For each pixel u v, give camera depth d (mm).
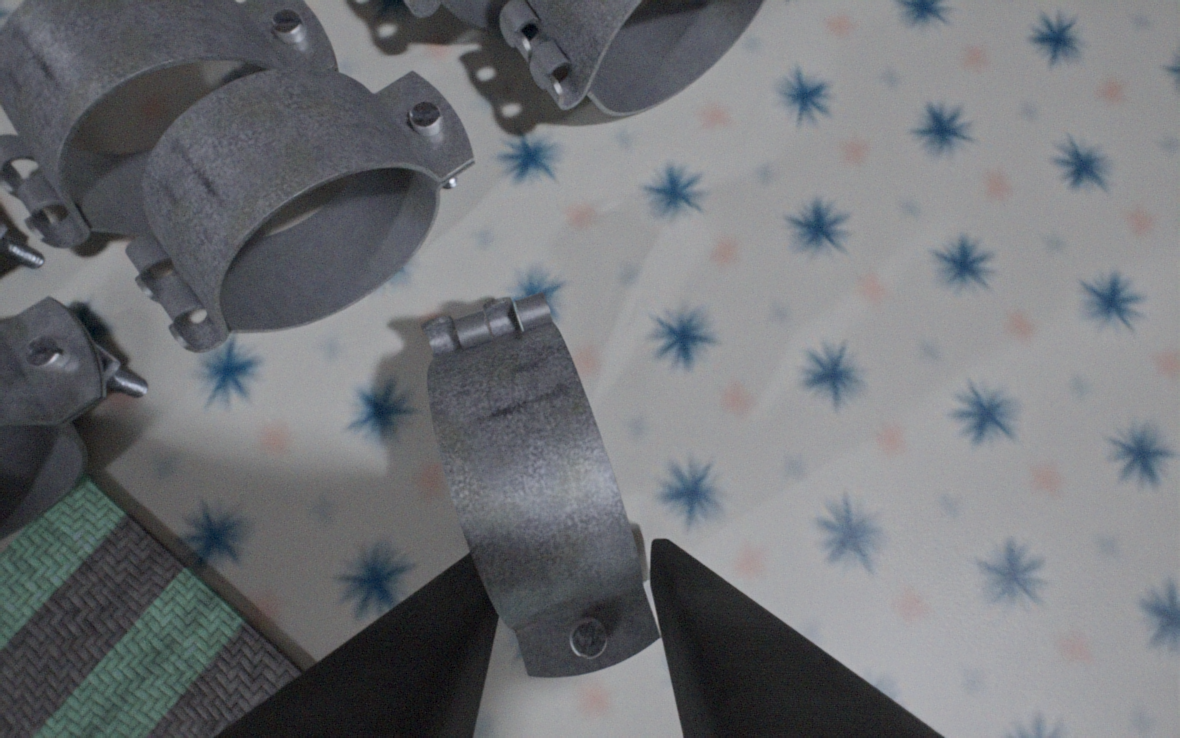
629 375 149
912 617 140
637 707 135
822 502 145
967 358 152
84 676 132
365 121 118
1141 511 146
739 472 146
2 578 135
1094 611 141
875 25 170
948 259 157
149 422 144
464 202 157
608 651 114
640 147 161
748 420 148
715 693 77
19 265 151
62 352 120
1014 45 170
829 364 151
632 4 121
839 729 68
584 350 150
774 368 151
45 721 130
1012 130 165
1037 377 152
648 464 145
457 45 165
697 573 113
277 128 108
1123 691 138
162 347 148
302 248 151
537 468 98
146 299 150
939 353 152
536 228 156
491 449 98
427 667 81
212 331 127
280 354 148
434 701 75
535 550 98
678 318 152
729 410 148
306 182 106
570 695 135
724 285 154
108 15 111
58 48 110
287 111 110
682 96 164
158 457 143
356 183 152
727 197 159
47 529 138
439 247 154
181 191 109
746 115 163
